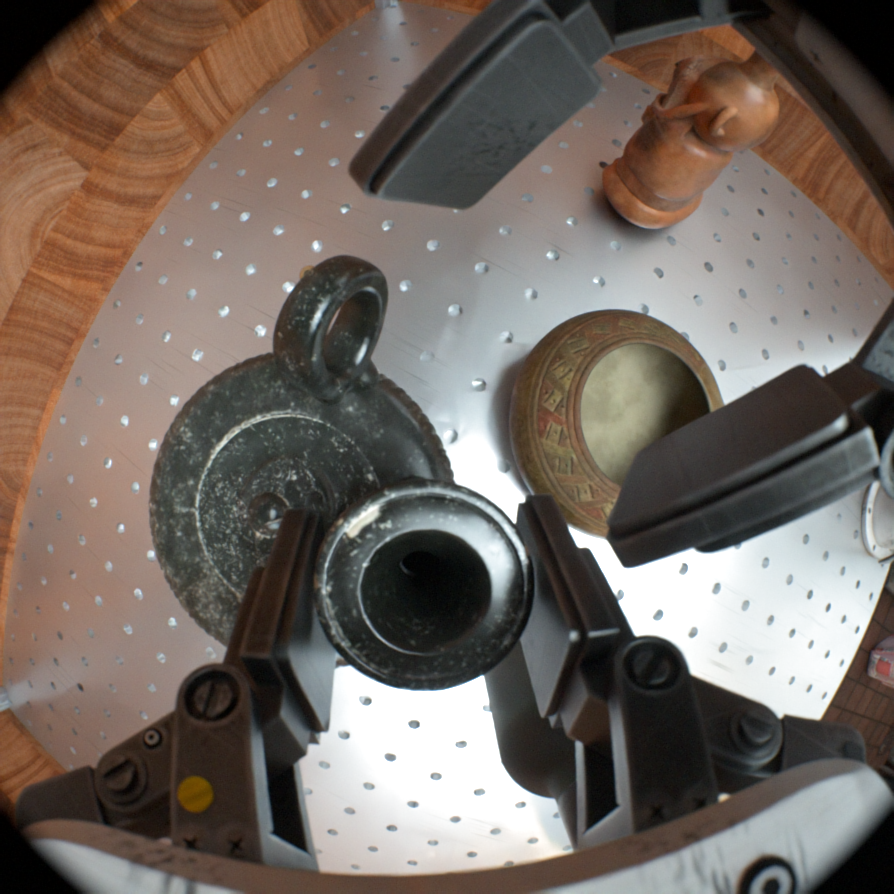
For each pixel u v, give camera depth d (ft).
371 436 0.391
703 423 0.216
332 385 0.344
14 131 0.471
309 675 0.210
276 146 1.264
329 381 0.336
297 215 1.244
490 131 0.175
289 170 1.256
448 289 1.230
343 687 1.161
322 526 0.290
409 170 0.176
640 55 1.169
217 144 1.267
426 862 1.114
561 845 1.121
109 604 1.164
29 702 1.134
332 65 1.295
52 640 1.147
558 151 1.267
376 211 1.245
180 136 1.078
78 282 1.053
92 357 1.214
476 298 1.229
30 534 1.172
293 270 1.232
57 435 1.197
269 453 0.383
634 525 0.176
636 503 0.187
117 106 0.745
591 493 0.932
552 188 1.256
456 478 1.199
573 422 0.923
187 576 0.359
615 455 1.186
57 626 1.152
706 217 1.260
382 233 1.240
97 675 1.144
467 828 1.127
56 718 1.121
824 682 1.157
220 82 1.041
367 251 1.236
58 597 1.160
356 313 0.362
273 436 0.384
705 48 0.944
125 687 1.144
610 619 0.191
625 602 1.181
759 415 0.168
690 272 1.243
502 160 0.211
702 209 1.262
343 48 1.304
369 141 0.165
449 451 1.203
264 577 0.219
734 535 0.171
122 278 1.232
